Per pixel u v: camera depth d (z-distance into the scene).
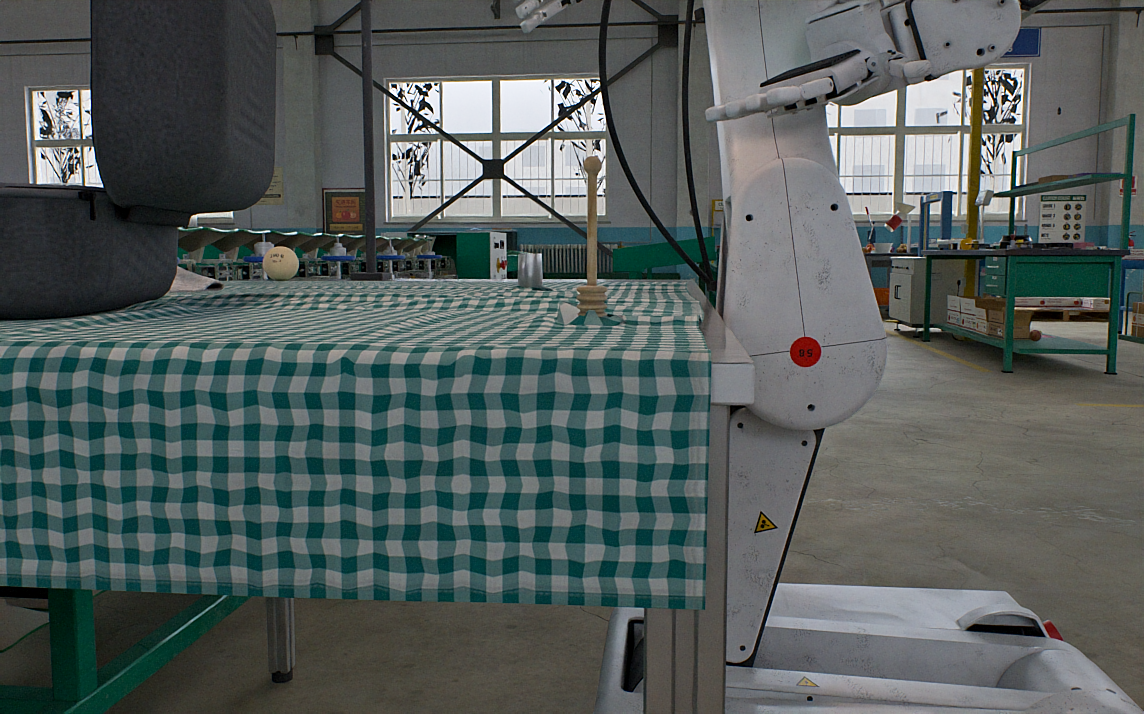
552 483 0.429
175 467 0.445
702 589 0.428
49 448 0.451
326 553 0.443
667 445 0.422
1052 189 7.490
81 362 0.448
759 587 0.990
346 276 2.928
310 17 14.258
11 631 1.499
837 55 0.841
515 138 14.438
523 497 0.431
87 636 1.397
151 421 0.444
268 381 0.438
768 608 0.999
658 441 0.422
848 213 0.896
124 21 0.638
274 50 0.881
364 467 0.436
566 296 0.951
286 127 14.459
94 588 0.456
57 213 0.654
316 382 0.436
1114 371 6.413
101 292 0.699
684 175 13.791
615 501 0.427
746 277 0.909
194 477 0.445
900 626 1.127
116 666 1.502
